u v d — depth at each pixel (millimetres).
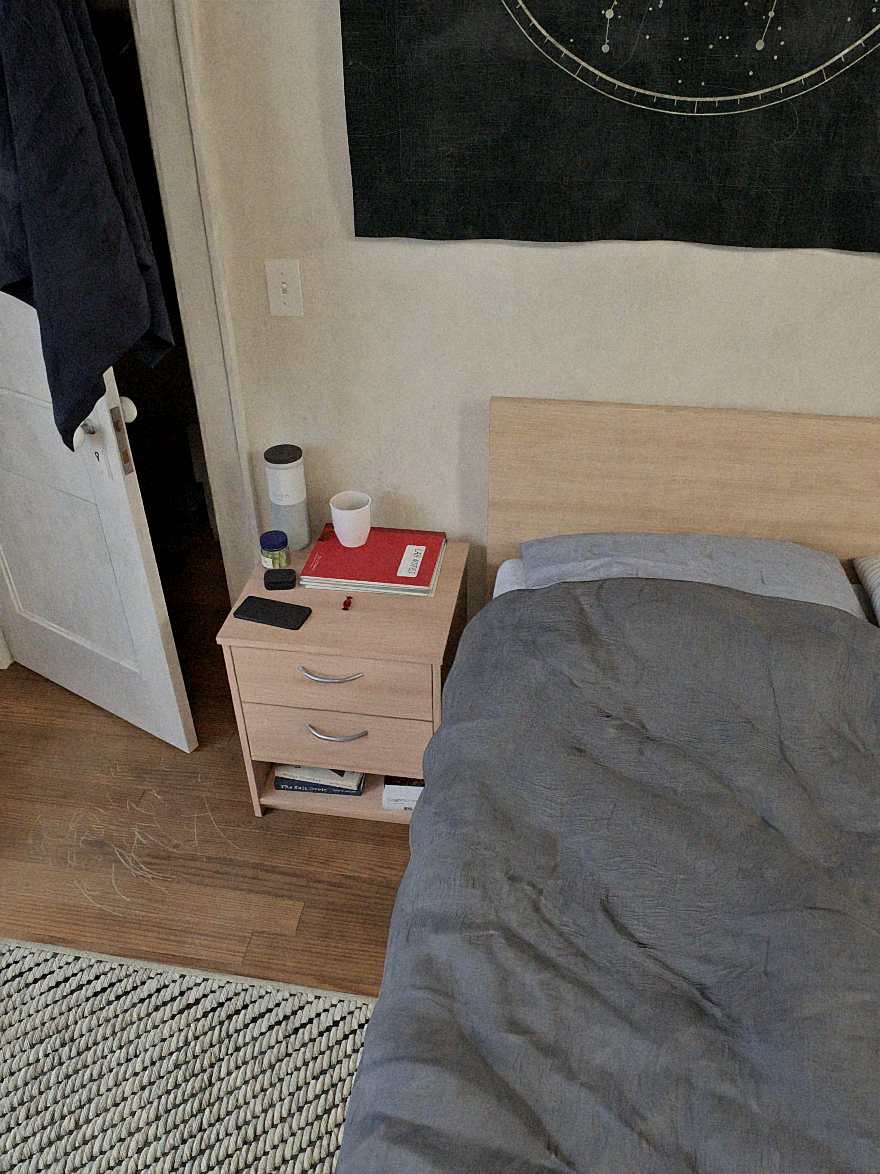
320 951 1813
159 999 1725
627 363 1784
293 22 1529
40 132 1328
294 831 2065
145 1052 1646
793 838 1275
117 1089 1588
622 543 1763
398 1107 984
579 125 1530
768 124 1480
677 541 1764
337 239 1734
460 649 1722
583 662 1487
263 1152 1506
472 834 1293
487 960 1137
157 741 2309
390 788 2005
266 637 1783
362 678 1799
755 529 1889
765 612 1505
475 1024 1076
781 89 1449
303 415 1966
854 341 1686
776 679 1441
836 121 1467
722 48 1433
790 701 1432
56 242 1401
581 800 1342
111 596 2095
